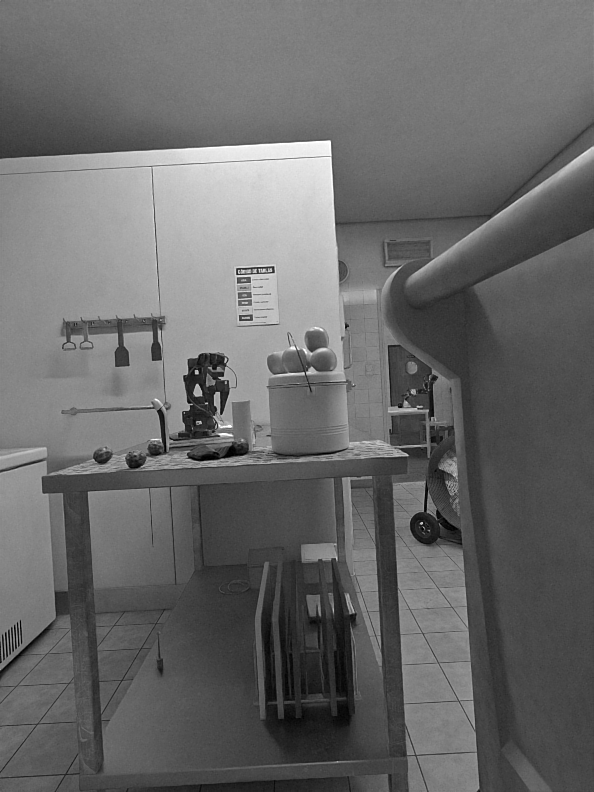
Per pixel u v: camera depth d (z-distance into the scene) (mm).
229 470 929
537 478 666
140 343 2143
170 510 2152
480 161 3422
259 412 2147
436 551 2707
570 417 590
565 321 586
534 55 2335
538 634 692
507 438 735
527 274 654
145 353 2143
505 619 781
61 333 2142
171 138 2899
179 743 1033
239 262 2139
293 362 1049
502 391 739
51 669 1710
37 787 1183
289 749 998
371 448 1072
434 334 831
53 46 2106
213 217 2136
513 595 752
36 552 1913
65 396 2146
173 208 2136
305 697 1154
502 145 3208
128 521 2152
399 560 2598
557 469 622
